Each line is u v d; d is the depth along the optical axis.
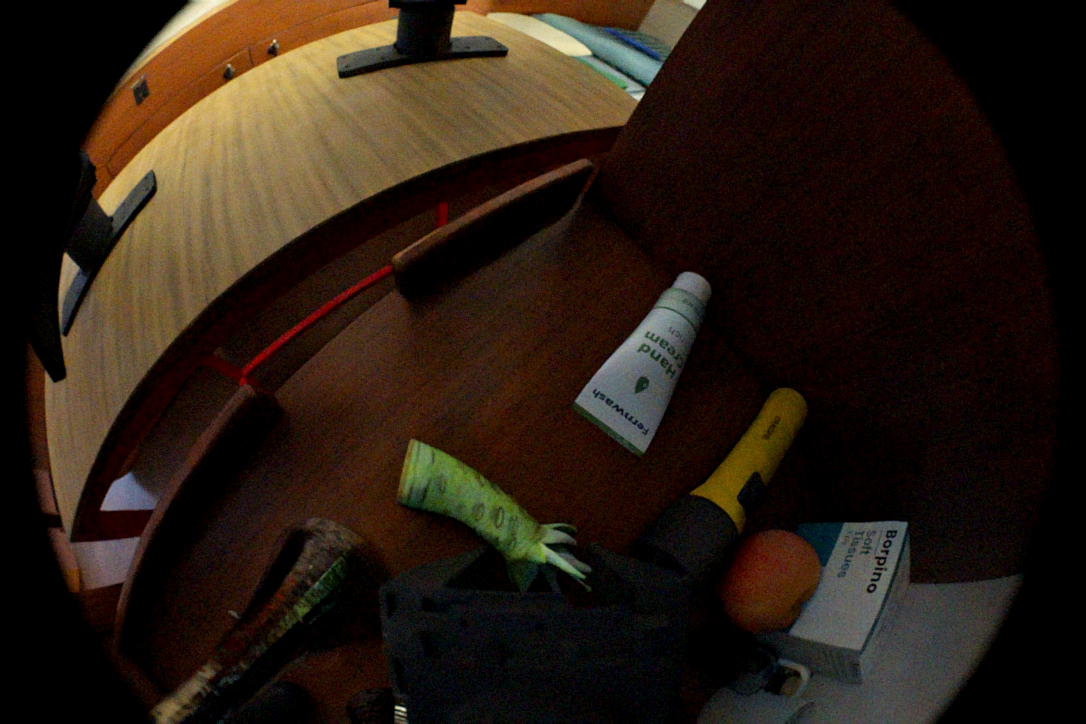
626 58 0.951
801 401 0.216
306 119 0.164
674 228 0.221
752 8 0.058
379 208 0.178
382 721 0.094
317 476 0.149
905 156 0.059
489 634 0.069
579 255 0.233
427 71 0.214
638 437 0.205
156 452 0.595
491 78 0.231
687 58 0.113
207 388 0.751
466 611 0.071
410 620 0.071
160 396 0.114
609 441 0.203
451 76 0.218
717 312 0.246
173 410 0.670
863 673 0.083
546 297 0.216
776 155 0.127
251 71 0.158
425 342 0.186
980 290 0.051
